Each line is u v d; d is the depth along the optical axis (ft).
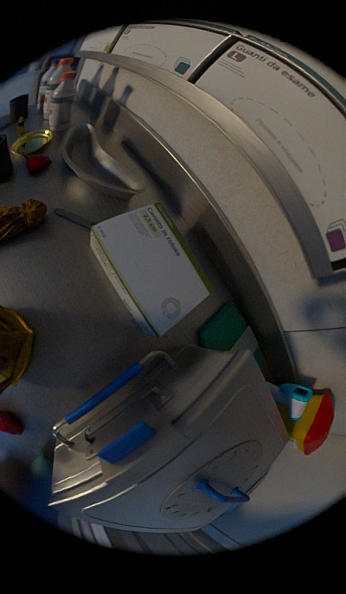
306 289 0.699
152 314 0.605
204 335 0.867
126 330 0.722
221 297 1.031
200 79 0.240
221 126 0.342
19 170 0.509
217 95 0.271
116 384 0.519
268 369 1.179
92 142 0.693
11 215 0.428
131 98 0.609
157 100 0.554
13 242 0.507
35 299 0.543
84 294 0.659
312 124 0.174
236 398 0.423
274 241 0.714
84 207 0.711
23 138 0.474
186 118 0.573
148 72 0.259
